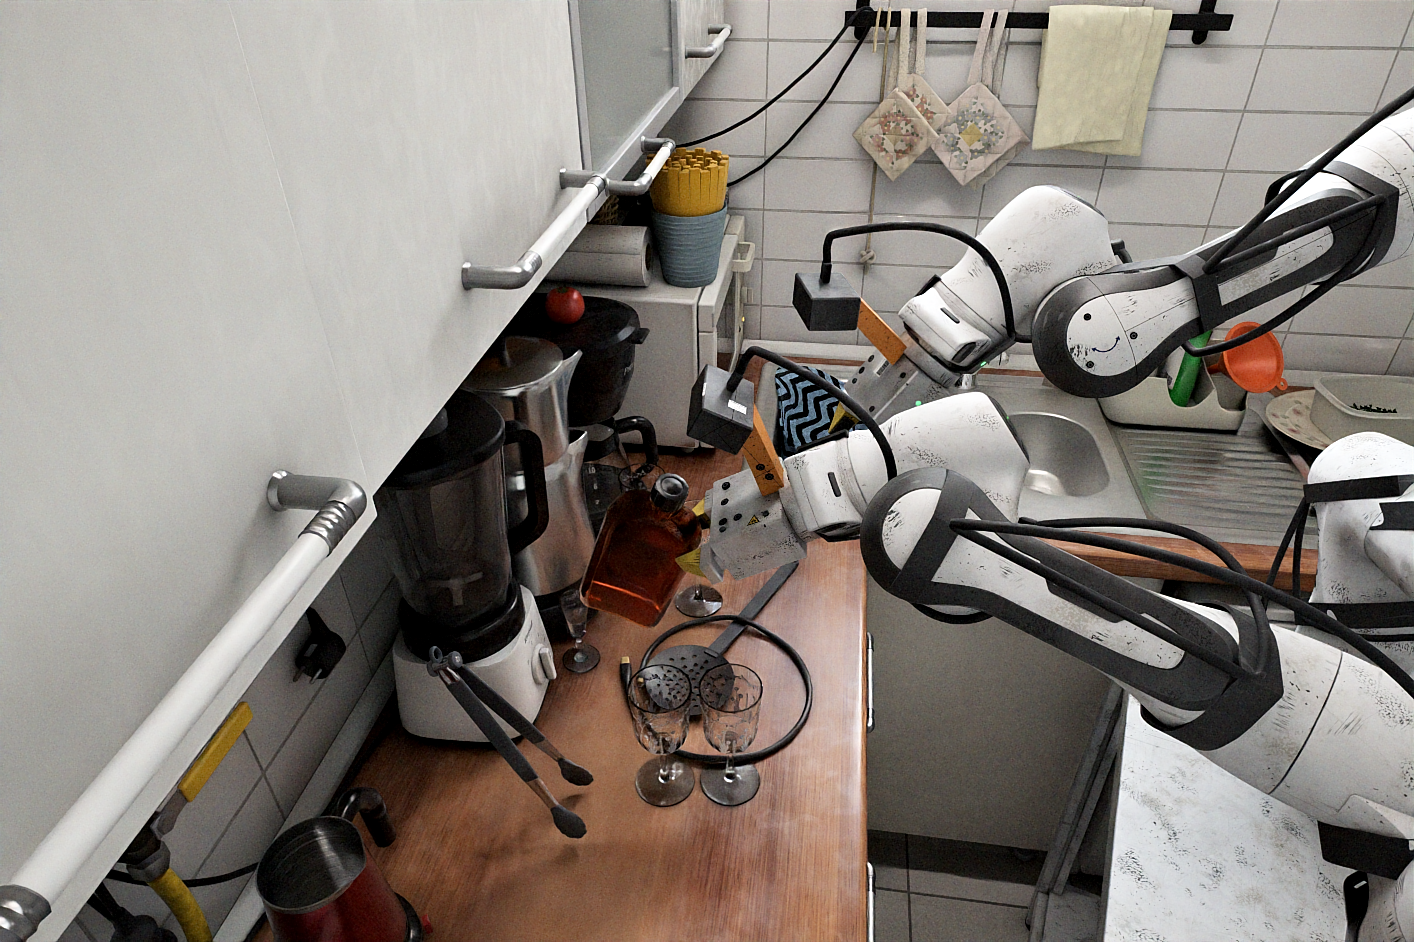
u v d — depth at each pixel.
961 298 0.809
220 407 0.310
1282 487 1.433
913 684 1.525
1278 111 1.469
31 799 0.244
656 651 1.141
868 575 1.405
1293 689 0.564
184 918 0.698
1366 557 0.920
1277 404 1.610
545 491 0.987
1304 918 0.900
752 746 1.016
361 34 0.397
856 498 0.741
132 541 0.274
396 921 0.786
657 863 0.898
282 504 0.343
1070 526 0.710
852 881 0.880
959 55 1.491
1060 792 1.626
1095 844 1.673
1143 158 1.538
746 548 0.783
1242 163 1.520
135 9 0.263
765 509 0.777
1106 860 1.001
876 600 1.431
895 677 1.522
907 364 0.844
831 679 1.099
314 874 0.800
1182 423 1.580
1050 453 1.653
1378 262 0.713
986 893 1.805
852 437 0.760
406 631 0.960
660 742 0.895
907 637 1.466
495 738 0.847
